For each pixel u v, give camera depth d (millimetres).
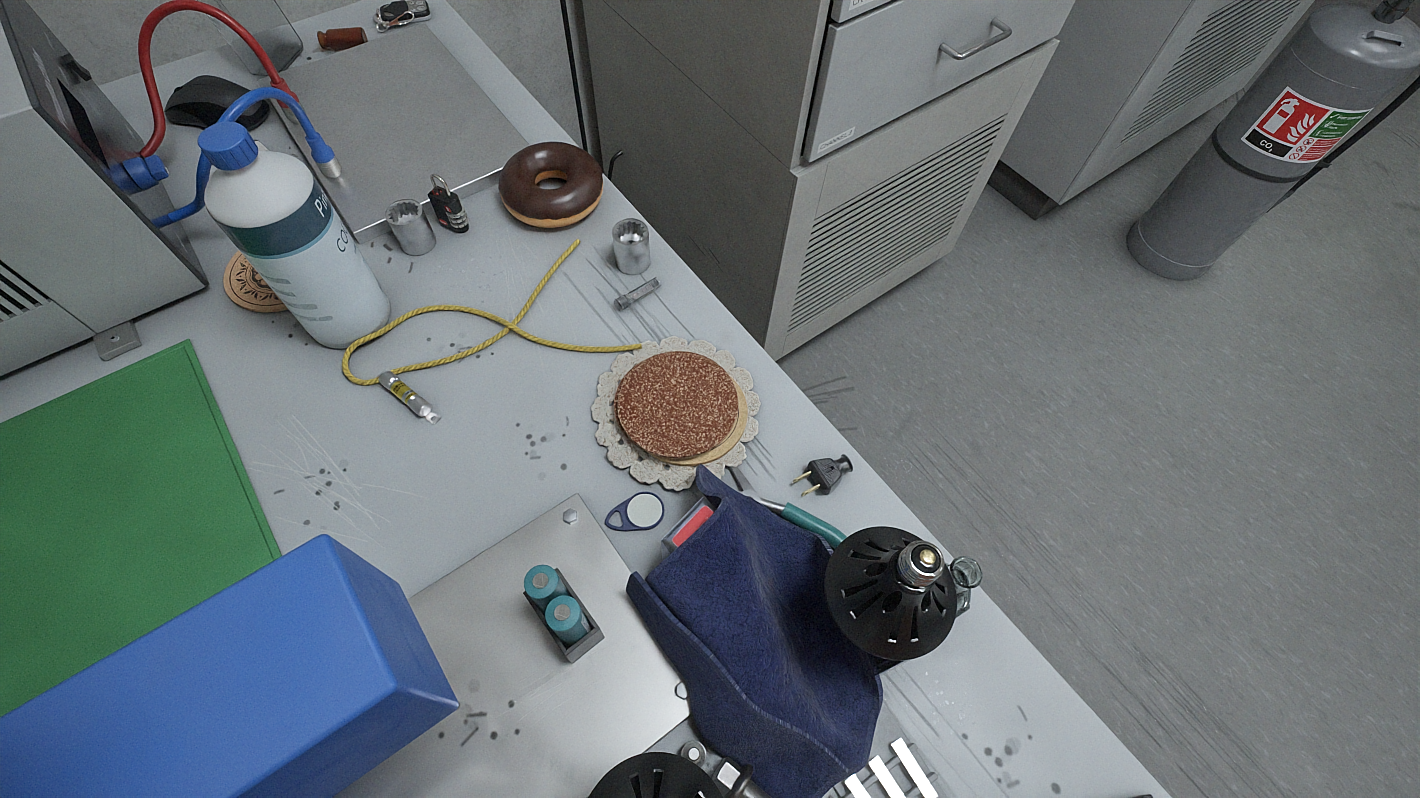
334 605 246
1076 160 1599
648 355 598
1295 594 1318
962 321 1629
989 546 1348
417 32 803
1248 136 1406
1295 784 1153
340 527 515
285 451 545
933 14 888
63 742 222
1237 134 1427
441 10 854
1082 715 464
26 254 509
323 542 258
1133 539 1365
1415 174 1944
